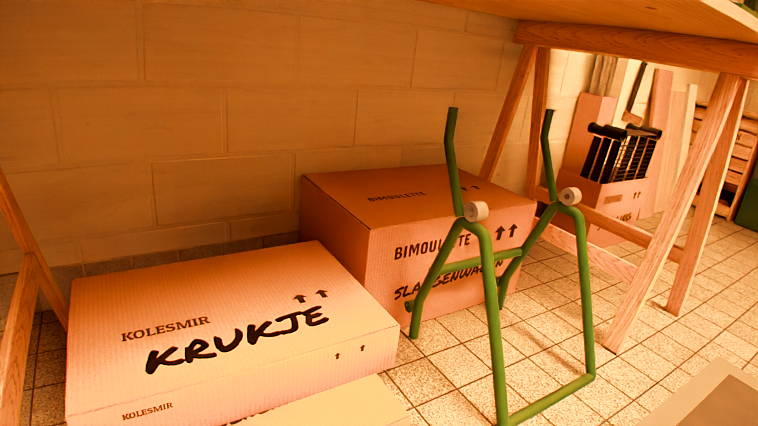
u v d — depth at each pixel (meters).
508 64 1.366
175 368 0.552
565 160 1.689
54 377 0.736
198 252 1.053
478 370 0.899
